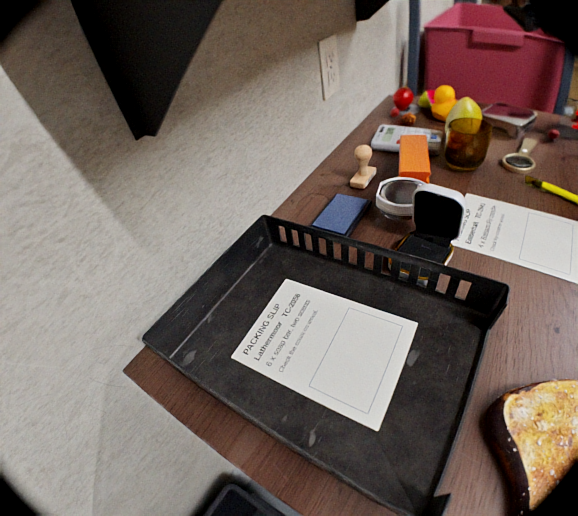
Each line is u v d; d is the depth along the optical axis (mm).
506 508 228
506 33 729
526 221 458
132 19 226
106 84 288
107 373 394
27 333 294
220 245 506
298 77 538
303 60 534
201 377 377
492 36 756
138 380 393
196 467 652
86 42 258
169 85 259
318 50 561
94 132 295
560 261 395
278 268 482
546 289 373
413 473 267
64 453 364
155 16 213
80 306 338
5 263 261
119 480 463
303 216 568
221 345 404
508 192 514
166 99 274
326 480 281
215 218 478
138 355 420
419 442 285
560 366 304
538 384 277
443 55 882
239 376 370
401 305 397
